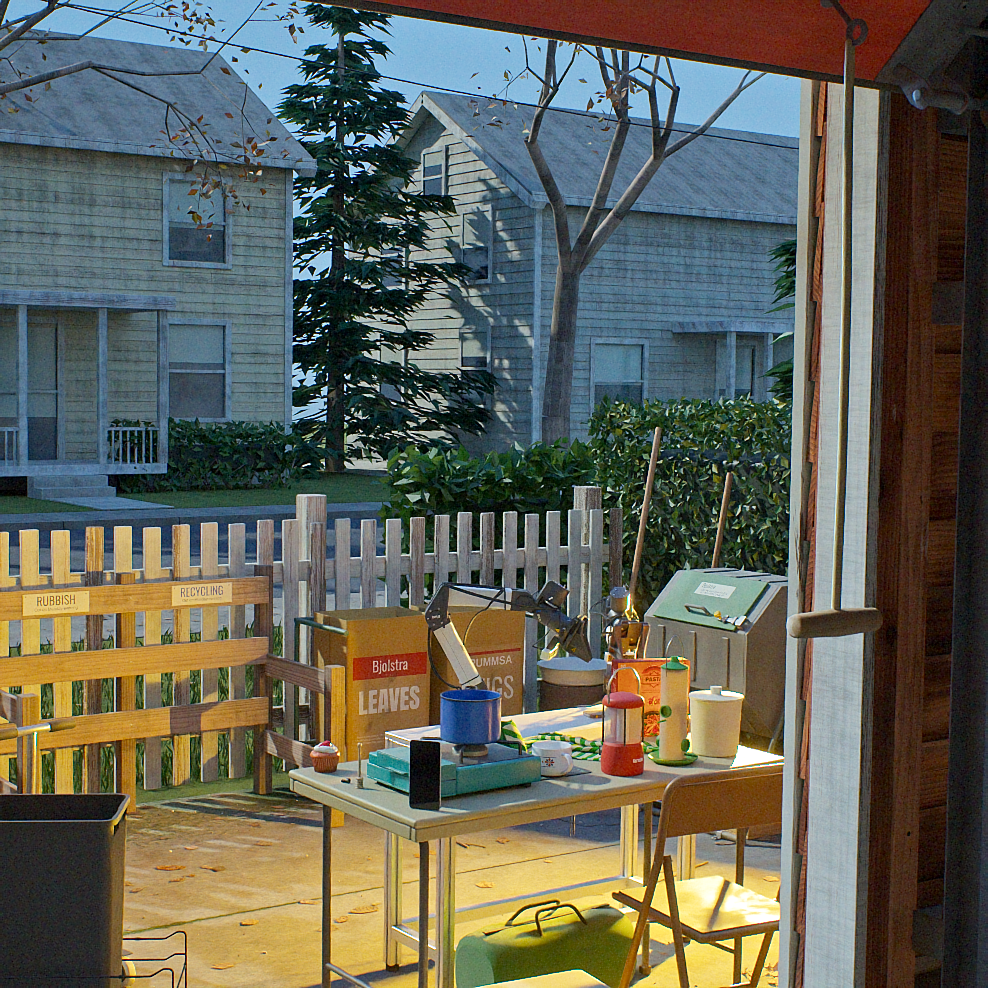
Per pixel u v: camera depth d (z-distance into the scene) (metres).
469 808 3.929
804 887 1.877
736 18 1.519
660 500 8.057
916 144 1.763
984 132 1.721
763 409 7.406
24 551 6.473
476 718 4.094
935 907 1.853
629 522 8.105
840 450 1.544
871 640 1.767
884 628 1.786
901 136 1.751
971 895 1.765
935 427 1.950
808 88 1.831
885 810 1.804
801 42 1.578
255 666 6.966
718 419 7.539
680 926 3.907
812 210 1.837
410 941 4.796
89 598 6.480
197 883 5.735
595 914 4.701
